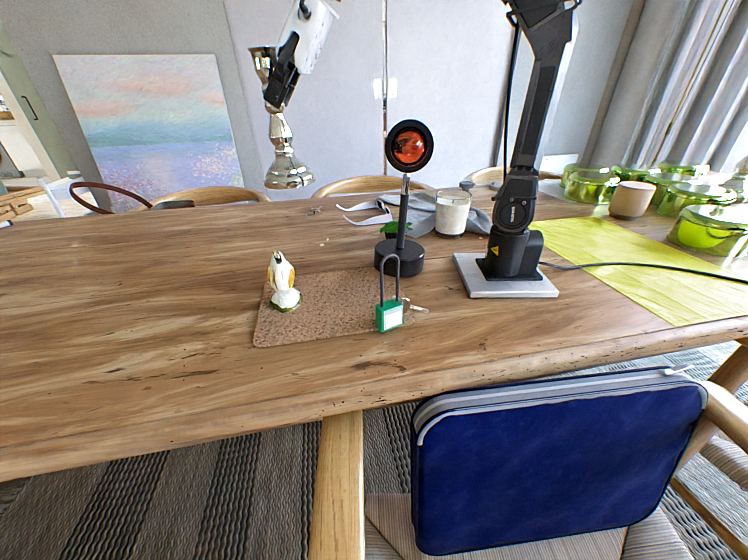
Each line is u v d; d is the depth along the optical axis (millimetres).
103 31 1867
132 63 1942
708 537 825
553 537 478
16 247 740
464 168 2855
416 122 466
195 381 375
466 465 389
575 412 367
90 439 317
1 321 488
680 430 410
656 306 482
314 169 2596
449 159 2782
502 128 2674
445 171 2834
